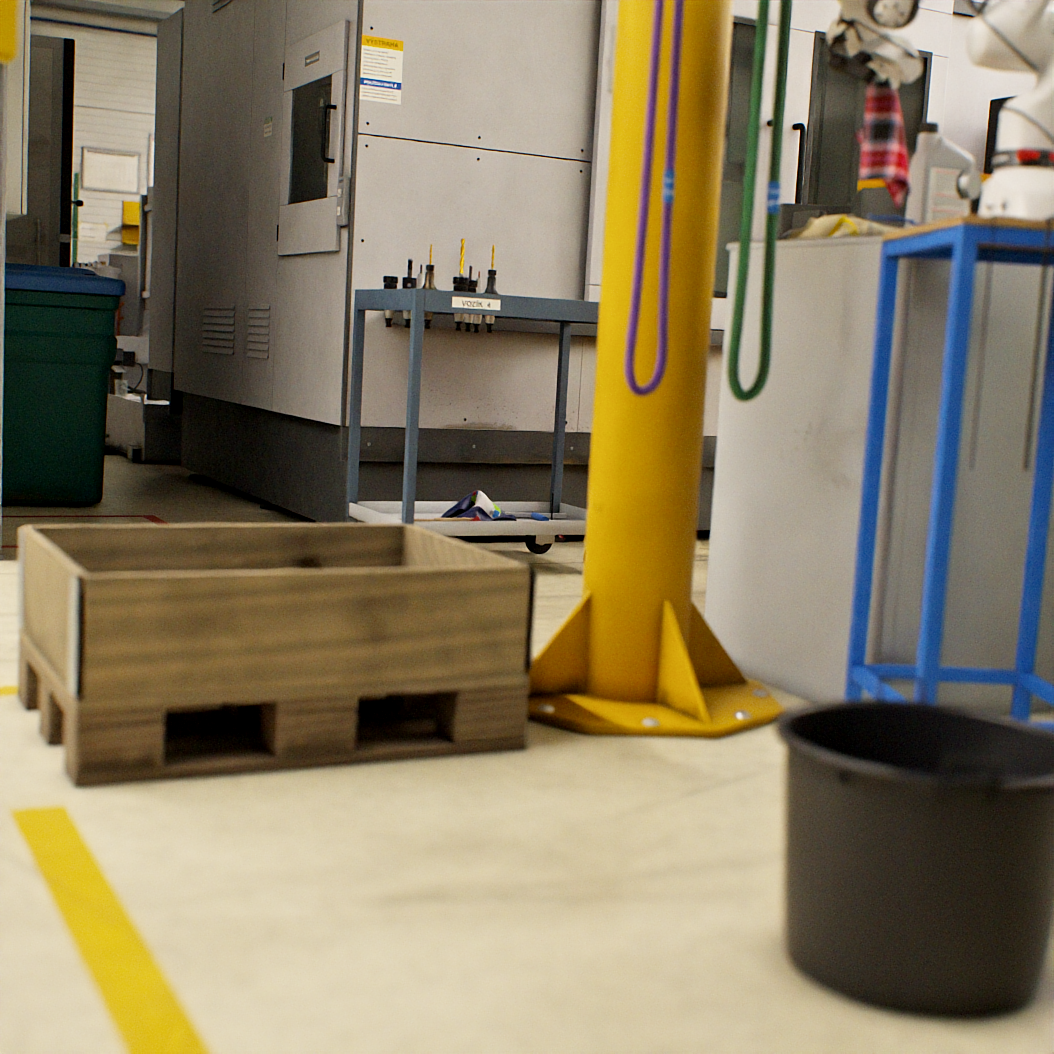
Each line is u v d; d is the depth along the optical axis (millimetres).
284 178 5584
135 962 1718
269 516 5886
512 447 5402
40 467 5748
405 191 5083
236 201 6215
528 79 5237
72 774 2354
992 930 1669
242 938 1805
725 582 3506
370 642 2541
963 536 3078
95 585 2314
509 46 5187
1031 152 2603
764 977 1779
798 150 5727
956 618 3100
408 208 5096
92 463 5836
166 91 7283
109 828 2168
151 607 2359
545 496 5526
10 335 5599
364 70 4959
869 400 2939
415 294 4427
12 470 5702
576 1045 1578
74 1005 1602
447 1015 1631
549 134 5303
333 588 2497
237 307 6209
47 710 2559
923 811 1644
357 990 1680
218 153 6457
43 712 2596
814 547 3208
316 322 5324
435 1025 1605
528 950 1819
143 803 2290
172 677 2390
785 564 3299
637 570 3011
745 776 2627
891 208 4021
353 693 2539
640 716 2933
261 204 5904
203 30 6668
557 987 1718
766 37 2878
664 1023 1642
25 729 2661
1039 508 2962
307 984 1688
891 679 1993
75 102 11376
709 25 2898
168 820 2218
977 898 1657
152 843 2116
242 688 2447
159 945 1770
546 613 4110
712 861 2176
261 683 2461
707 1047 1590
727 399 3494
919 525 3019
